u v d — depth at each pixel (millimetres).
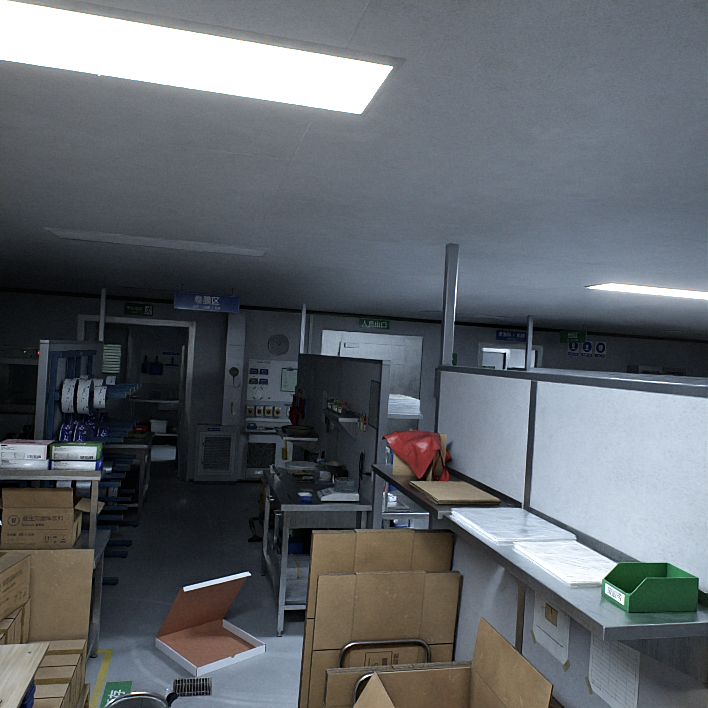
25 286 7603
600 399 1885
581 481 1953
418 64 1252
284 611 4469
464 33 1123
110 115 1639
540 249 3166
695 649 1426
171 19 1130
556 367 9807
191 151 1903
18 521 3270
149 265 4790
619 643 1736
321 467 5269
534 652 2157
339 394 5363
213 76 1343
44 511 3299
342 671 2383
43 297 8087
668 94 1319
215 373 8601
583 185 2013
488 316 7855
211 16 1117
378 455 4161
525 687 1910
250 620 4288
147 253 4148
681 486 1553
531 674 1895
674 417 1589
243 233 3215
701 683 1457
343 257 3816
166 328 11994
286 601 4140
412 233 2954
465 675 2237
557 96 1362
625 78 1259
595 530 1872
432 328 9323
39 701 2554
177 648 3825
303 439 6125
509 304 6198
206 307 6175
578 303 5705
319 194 2329
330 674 2356
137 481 6849
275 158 1923
